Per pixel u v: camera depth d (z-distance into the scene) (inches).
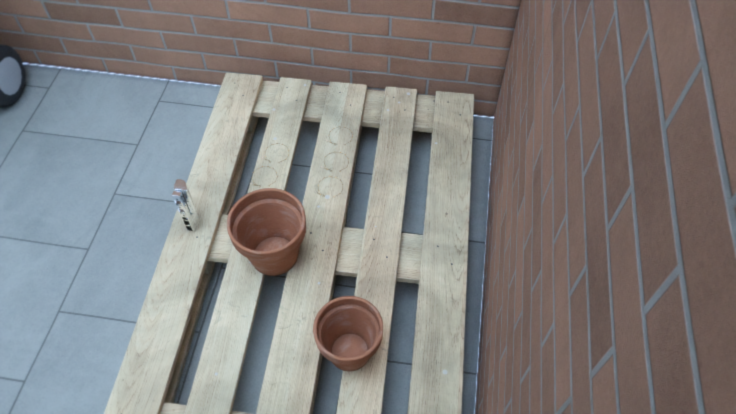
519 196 50.96
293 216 63.21
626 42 26.15
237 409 62.43
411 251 67.11
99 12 80.22
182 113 84.84
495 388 50.39
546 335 34.14
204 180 71.34
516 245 49.14
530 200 45.27
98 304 68.86
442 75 79.83
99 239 73.57
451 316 61.93
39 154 80.79
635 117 23.66
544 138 42.81
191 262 65.33
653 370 18.80
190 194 64.21
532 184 45.30
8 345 66.18
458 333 60.92
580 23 35.90
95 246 73.04
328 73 82.61
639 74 23.85
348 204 75.95
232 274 64.54
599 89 29.61
